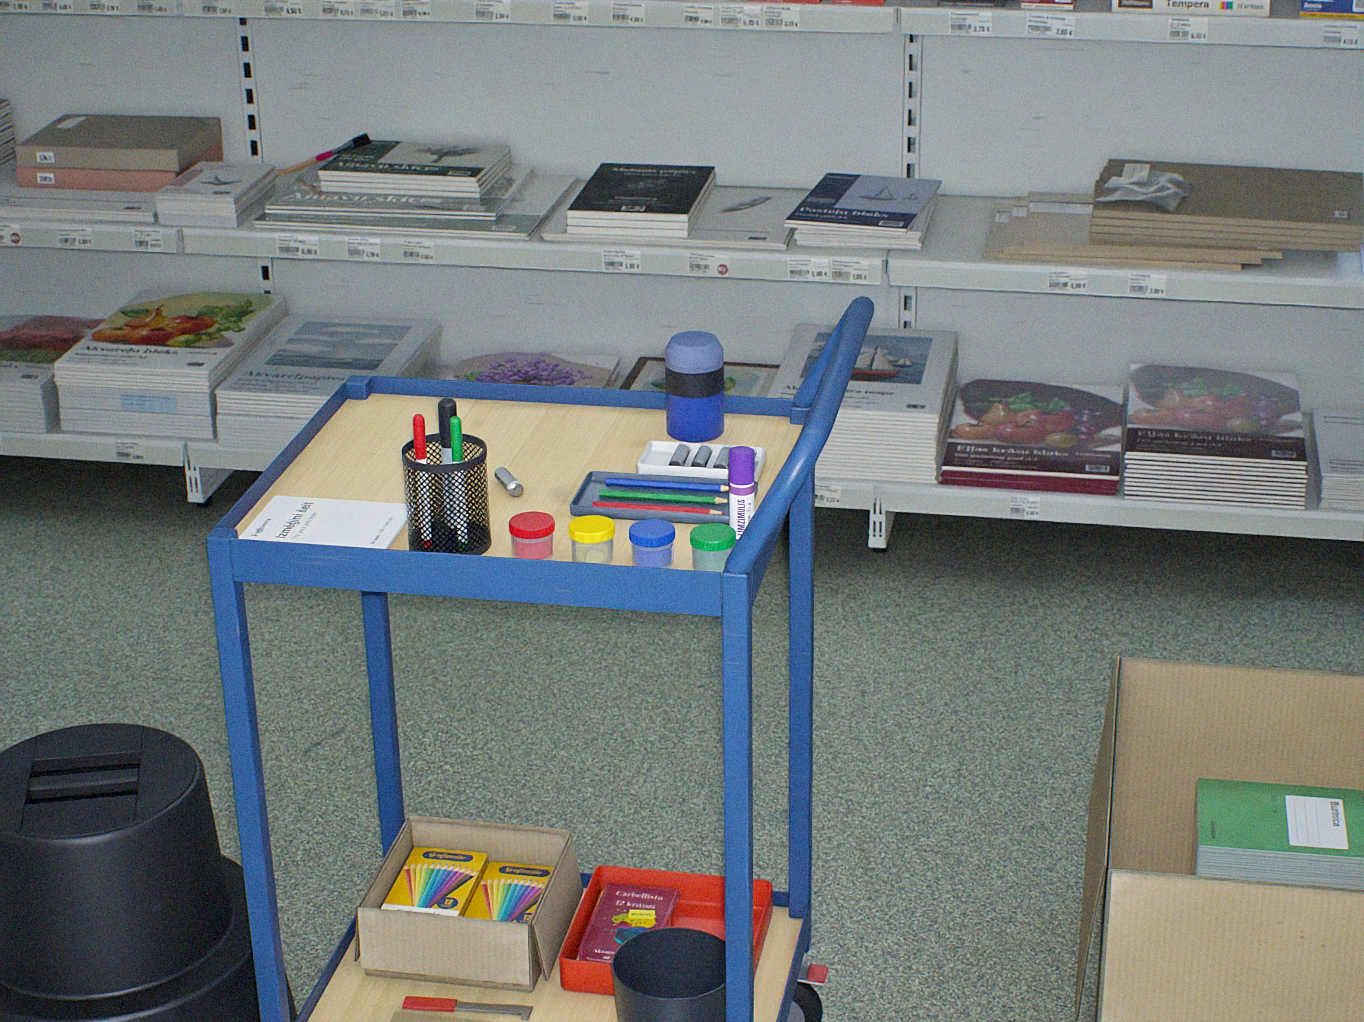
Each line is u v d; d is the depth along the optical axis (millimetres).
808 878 2766
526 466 2439
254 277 4583
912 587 3983
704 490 2362
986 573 4028
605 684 3687
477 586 2209
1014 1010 2898
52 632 3880
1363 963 2516
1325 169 4102
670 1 3916
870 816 3318
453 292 4516
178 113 4472
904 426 3994
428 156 4295
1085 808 3327
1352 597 3921
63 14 4433
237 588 2269
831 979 2964
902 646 3788
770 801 3359
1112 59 4095
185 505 4344
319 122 4425
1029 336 4333
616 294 4454
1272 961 2534
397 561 2214
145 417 4262
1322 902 2505
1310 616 3860
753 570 2182
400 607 3945
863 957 3007
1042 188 4214
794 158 4279
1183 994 2563
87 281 4657
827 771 3433
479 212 4110
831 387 2196
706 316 4437
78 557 4145
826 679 3690
